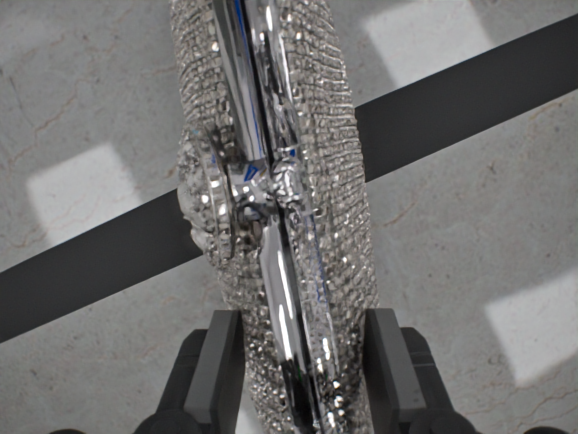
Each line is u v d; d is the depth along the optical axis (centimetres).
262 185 8.1
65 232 20.0
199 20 9.7
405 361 9.1
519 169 19.4
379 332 10.1
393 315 10.7
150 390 21.0
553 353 20.5
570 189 19.5
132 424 21.3
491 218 19.7
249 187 8.1
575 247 19.8
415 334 10.5
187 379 9.3
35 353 20.9
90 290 20.4
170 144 19.5
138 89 19.2
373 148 19.4
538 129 19.2
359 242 12.4
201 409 8.0
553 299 20.2
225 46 8.4
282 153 8.5
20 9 18.7
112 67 19.1
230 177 8.1
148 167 19.6
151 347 20.7
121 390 21.0
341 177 11.2
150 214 19.9
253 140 8.6
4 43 18.9
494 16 18.5
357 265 11.8
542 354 20.5
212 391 8.4
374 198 19.7
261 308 9.9
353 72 19.0
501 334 20.4
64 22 18.8
